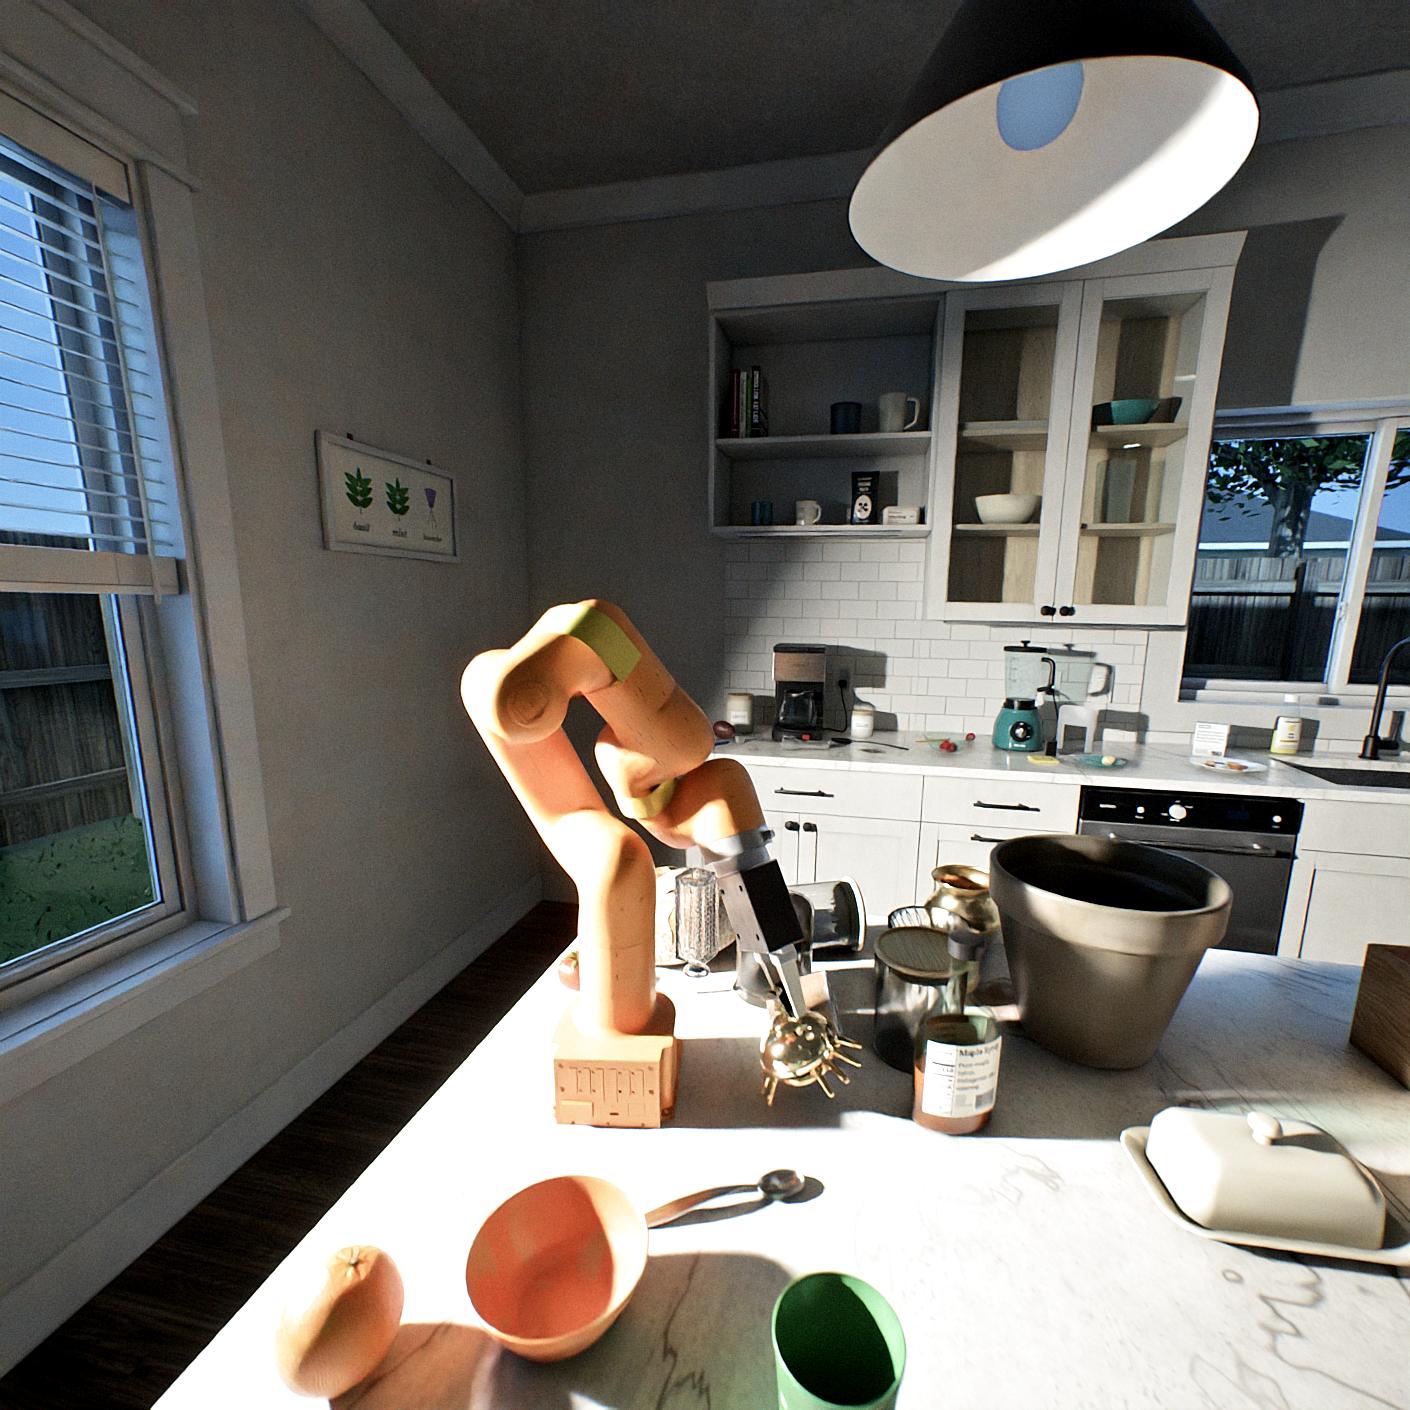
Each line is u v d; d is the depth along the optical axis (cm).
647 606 300.1
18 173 137.1
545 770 75.6
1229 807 206.8
